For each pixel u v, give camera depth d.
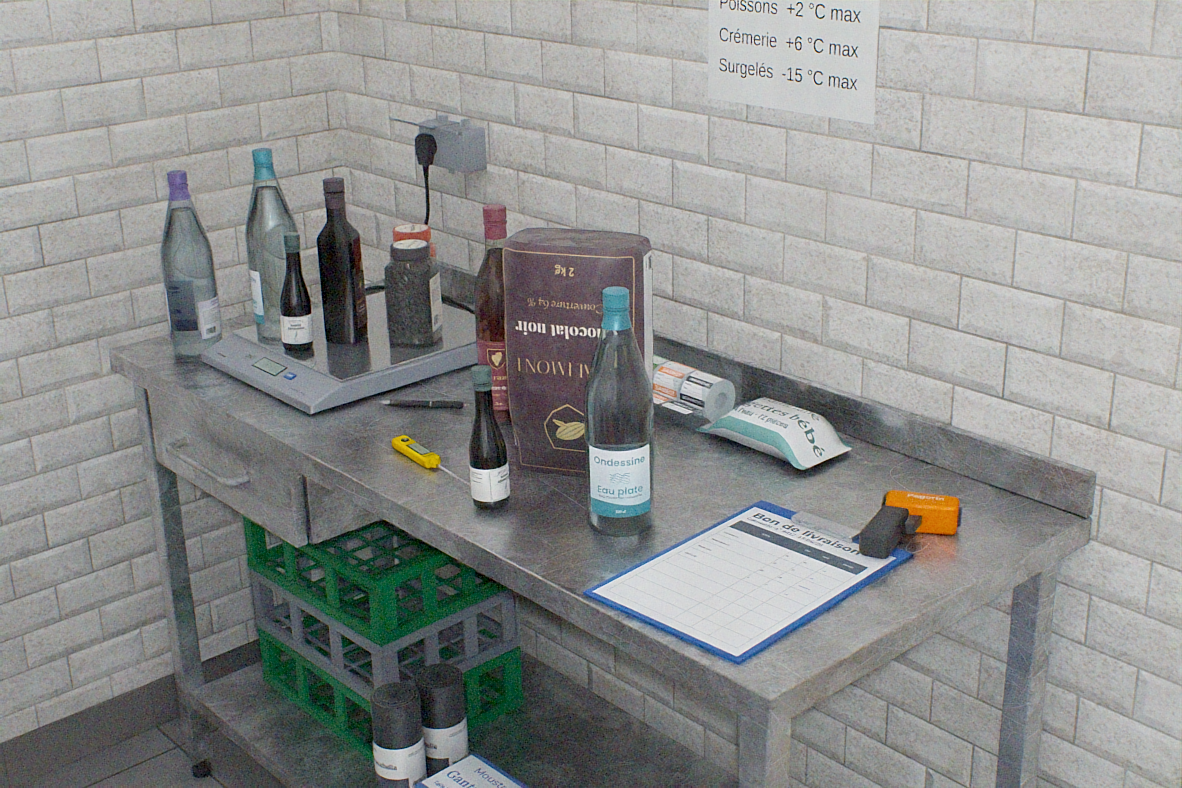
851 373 2.112
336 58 2.893
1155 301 1.733
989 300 1.905
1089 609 1.912
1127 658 1.888
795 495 1.941
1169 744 1.874
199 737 2.809
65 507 2.764
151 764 2.893
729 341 2.280
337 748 2.581
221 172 2.800
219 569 3.025
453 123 2.640
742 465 2.034
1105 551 1.872
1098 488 1.856
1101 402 1.821
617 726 2.622
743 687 1.525
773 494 1.946
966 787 2.151
